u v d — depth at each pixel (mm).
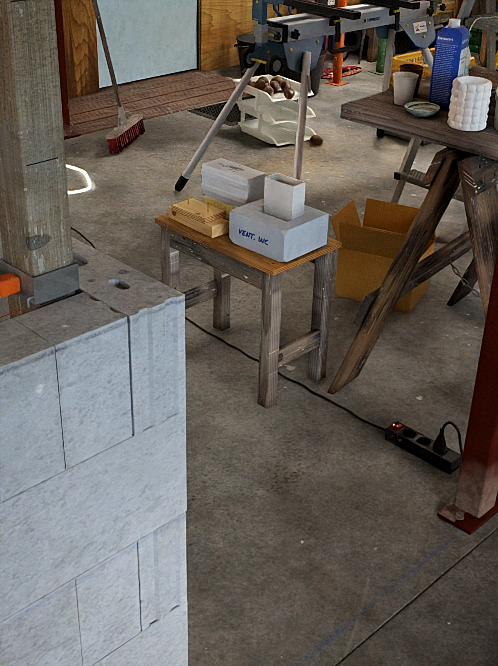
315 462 2654
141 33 6055
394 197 4228
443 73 2538
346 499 2515
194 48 6420
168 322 1333
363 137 5315
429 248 3496
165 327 1332
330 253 2821
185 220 2893
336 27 4102
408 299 3436
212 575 2253
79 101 5738
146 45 6119
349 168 4847
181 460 1467
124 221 4152
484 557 2333
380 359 3164
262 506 2481
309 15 4160
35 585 1332
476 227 2428
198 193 4476
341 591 2218
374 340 2938
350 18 4015
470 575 2276
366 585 2238
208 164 2954
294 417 2848
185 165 4821
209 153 4998
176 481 1477
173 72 6365
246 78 4234
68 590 1387
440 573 2280
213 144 5133
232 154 4993
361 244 3418
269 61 3936
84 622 1442
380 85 6336
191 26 6330
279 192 2702
